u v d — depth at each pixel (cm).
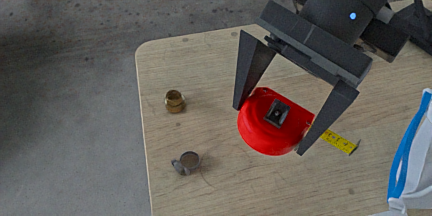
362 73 28.7
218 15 169.3
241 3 174.0
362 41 37.4
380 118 50.5
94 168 124.7
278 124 36.0
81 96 142.8
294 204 43.5
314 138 33.8
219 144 48.4
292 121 37.3
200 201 43.9
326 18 29.9
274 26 30.9
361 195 44.1
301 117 38.0
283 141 35.7
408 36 35.5
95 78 148.1
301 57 29.7
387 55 36.5
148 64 56.9
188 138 49.0
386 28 36.1
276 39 33.8
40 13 171.9
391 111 51.1
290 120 37.3
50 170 124.5
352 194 44.1
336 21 29.7
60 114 137.9
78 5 174.9
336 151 47.6
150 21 167.5
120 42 159.9
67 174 123.5
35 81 147.6
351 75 28.8
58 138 131.8
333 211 43.0
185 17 168.8
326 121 31.6
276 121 36.1
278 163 46.7
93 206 116.9
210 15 169.4
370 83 54.1
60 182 121.8
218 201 43.9
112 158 126.8
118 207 116.5
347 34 30.2
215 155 47.5
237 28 61.4
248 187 44.9
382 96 52.7
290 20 30.5
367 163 46.5
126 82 146.6
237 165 46.6
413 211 42.8
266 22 31.2
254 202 43.7
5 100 142.2
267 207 43.4
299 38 30.2
